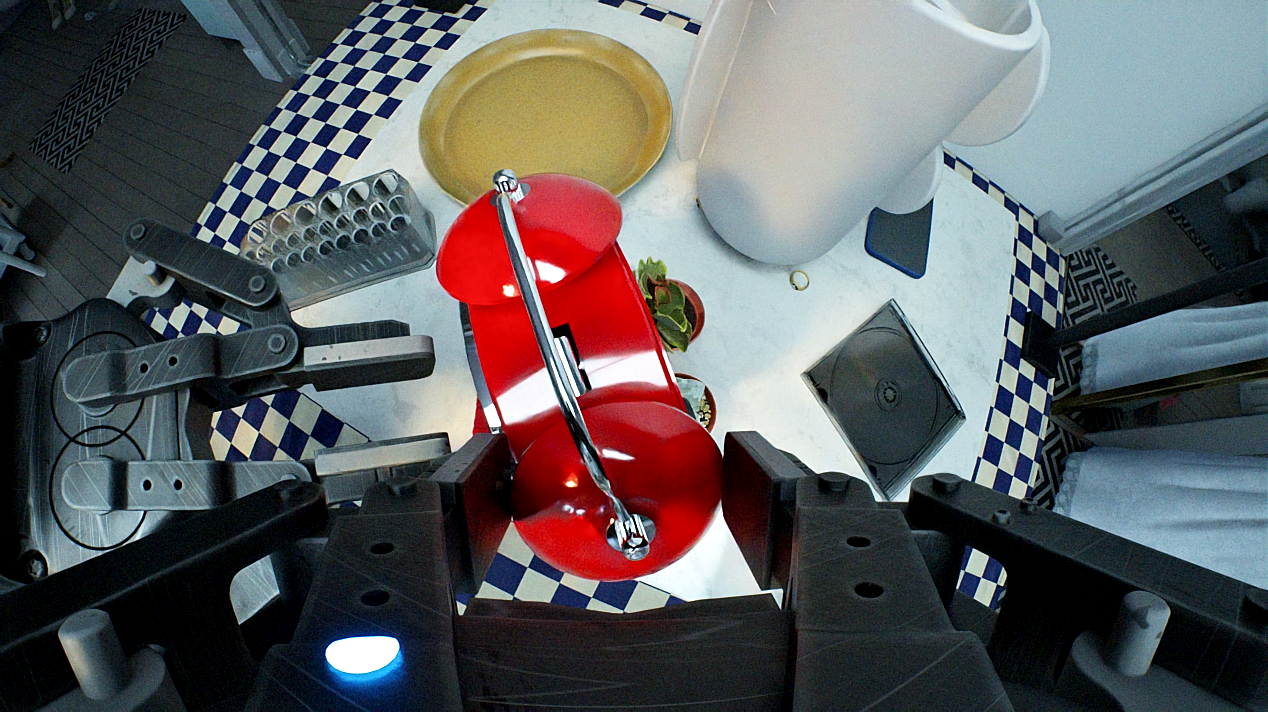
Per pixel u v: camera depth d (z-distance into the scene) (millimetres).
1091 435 1157
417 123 437
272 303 111
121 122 1219
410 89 447
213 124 1229
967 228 456
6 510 55
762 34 202
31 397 67
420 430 377
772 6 184
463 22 472
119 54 1297
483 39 466
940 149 240
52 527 64
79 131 1199
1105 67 265
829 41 168
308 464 107
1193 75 212
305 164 422
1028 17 141
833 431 399
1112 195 365
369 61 455
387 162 426
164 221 1143
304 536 58
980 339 428
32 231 1095
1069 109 326
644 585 365
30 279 1055
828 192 260
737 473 102
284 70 1254
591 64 456
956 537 56
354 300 396
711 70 266
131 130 1213
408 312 397
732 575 369
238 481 93
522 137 431
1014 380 423
